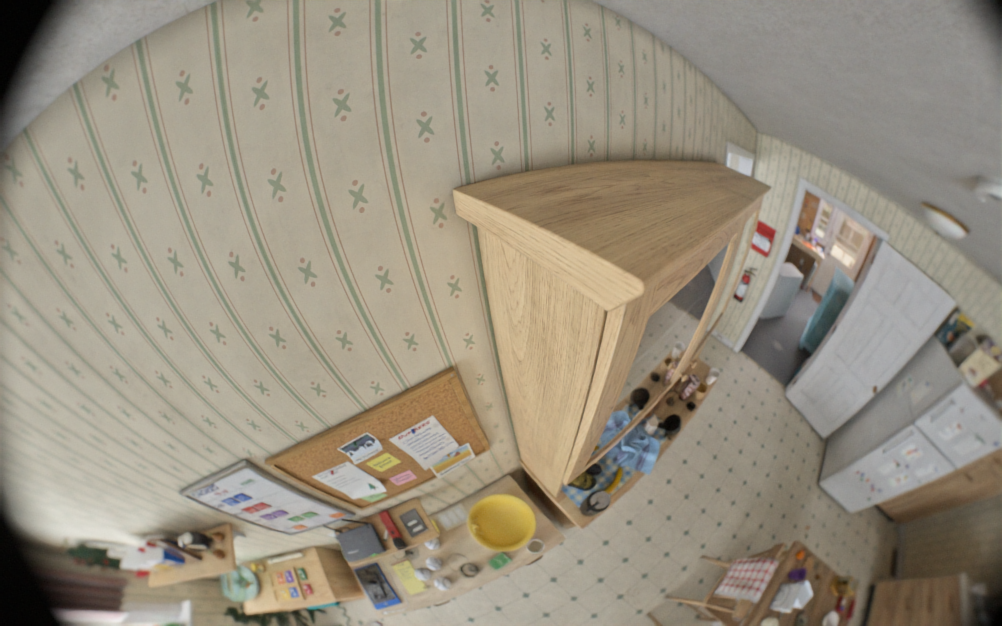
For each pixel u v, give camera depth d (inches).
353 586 20.03
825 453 40.35
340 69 5.92
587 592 36.54
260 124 4.80
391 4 4.72
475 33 8.24
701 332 28.23
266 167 6.25
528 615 31.68
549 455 25.21
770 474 48.42
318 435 14.76
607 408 14.87
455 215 14.63
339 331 13.28
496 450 34.67
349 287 12.59
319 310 11.84
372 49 6.15
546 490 37.52
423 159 11.64
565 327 12.34
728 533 39.12
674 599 26.32
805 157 36.76
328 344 13.08
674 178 15.87
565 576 41.69
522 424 28.20
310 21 3.03
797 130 22.99
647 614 26.23
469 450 29.27
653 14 8.88
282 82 4.33
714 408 76.46
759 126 41.20
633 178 14.53
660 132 21.11
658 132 20.93
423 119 10.30
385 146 9.99
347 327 13.56
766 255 66.11
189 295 4.90
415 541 23.69
